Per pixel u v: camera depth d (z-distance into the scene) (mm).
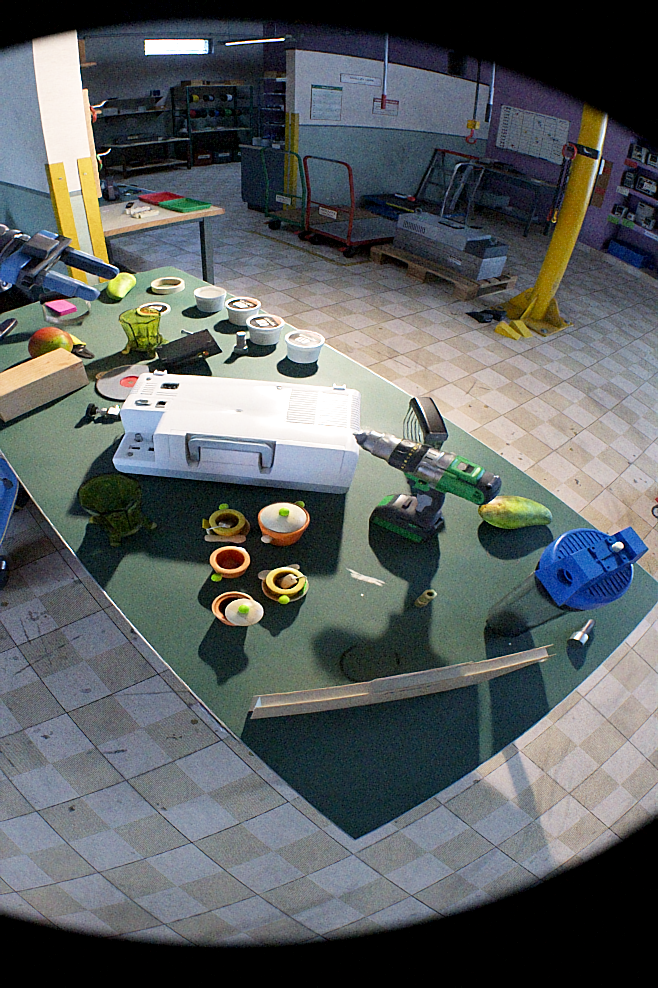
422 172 3837
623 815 914
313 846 1024
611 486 1878
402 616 758
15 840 1007
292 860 990
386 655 715
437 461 686
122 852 1009
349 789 568
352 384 1125
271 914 832
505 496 846
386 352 2470
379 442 725
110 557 840
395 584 797
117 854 1002
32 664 1446
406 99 2881
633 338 2743
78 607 1587
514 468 957
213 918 823
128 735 1296
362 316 2707
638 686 1273
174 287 1404
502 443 2046
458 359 2446
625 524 1743
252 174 3691
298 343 1132
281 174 3451
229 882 935
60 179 1169
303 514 808
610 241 3808
